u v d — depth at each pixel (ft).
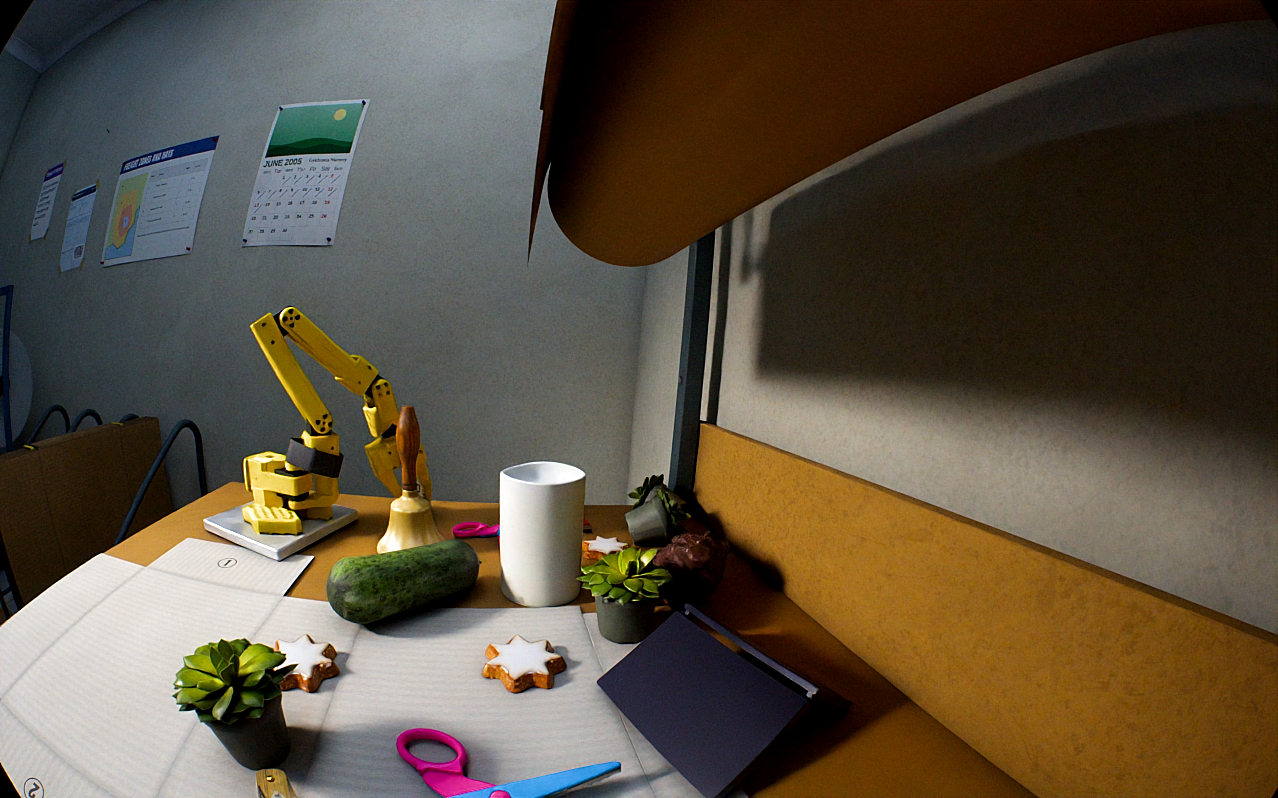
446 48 2.786
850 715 0.750
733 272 2.044
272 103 2.364
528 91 3.072
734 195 0.739
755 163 0.591
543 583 1.151
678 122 0.541
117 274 2.000
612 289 3.511
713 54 0.386
